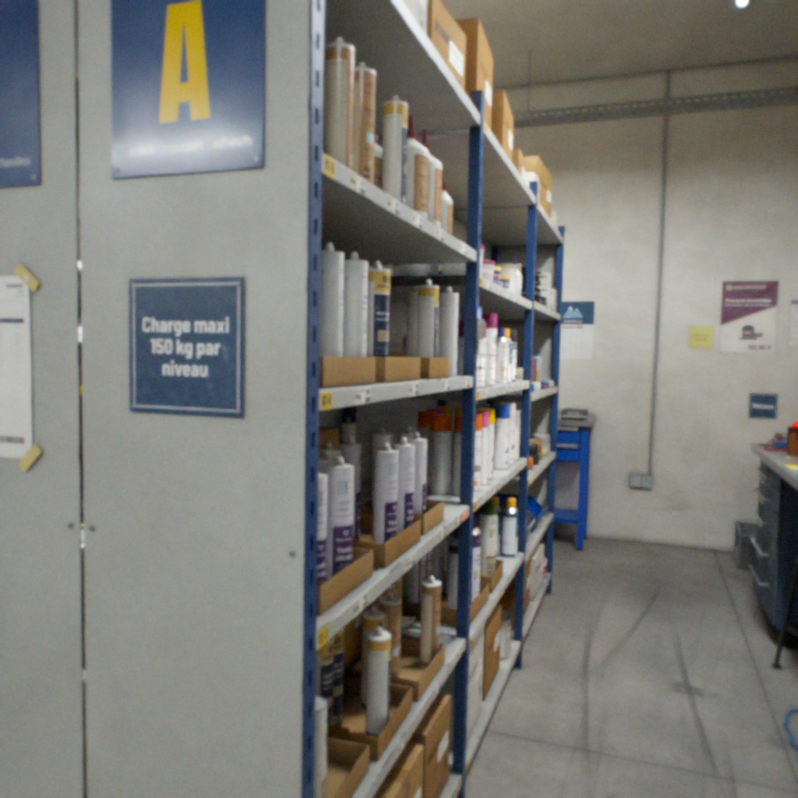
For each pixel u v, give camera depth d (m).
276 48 0.953
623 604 3.750
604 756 2.312
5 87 1.106
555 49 4.495
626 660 3.053
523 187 2.537
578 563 4.483
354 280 1.225
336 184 1.055
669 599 3.844
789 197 4.596
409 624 1.918
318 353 0.998
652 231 4.882
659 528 4.983
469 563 1.961
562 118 4.445
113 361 1.073
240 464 1.010
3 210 1.127
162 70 1.010
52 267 1.101
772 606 3.221
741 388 4.757
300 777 1.009
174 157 1.012
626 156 4.909
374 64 1.483
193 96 0.996
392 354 1.610
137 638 1.090
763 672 2.963
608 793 2.115
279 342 0.978
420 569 2.134
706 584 4.115
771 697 2.743
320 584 1.102
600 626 3.435
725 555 4.740
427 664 1.763
